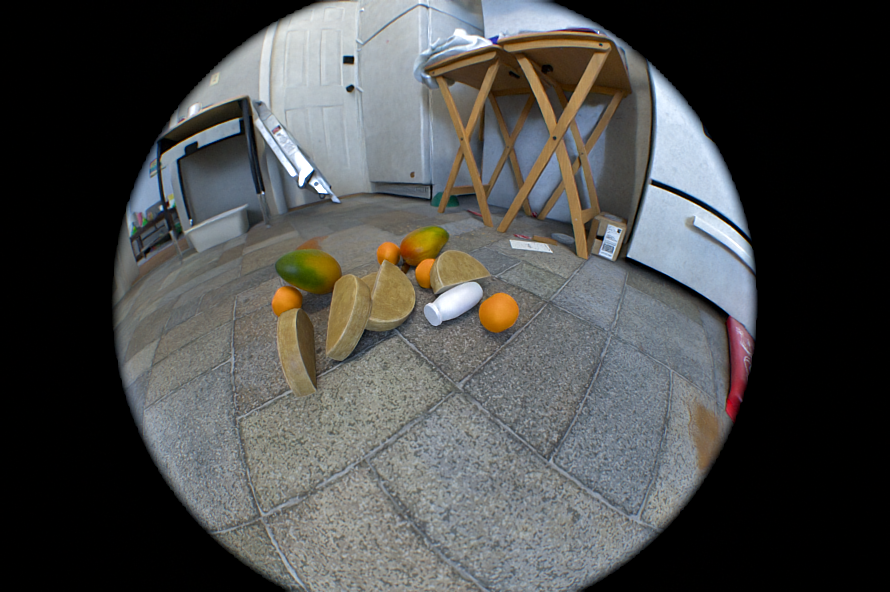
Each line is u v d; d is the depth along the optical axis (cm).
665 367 22.5
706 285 31.9
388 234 70.2
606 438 16.8
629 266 52.0
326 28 72.6
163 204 49.9
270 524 10.1
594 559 7.0
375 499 14.1
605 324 31.6
